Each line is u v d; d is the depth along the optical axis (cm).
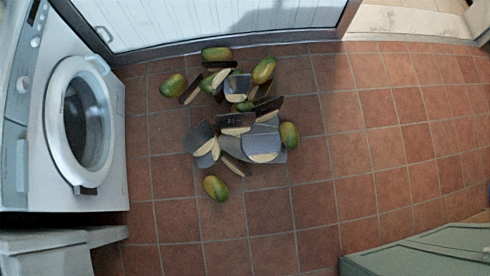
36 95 61.2
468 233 83.9
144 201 123.7
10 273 42.8
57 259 57.4
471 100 132.9
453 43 140.6
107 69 94.6
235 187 124.8
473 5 129.7
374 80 134.8
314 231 120.5
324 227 120.8
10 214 94.5
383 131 129.4
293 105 132.1
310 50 138.0
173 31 118.2
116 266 117.0
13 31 48.3
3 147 45.7
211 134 117.7
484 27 125.8
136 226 121.2
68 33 78.0
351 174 125.4
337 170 125.9
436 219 119.7
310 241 119.6
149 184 125.2
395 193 123.2
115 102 119.4
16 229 62.2
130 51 126.9
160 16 105.7
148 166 126.9
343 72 135.6
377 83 134.4
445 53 139.2
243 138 120.2
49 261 53.6
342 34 133.8
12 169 48.3
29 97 57.2
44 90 66.3
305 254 118.4
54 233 60.4
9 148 48.0
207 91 126.2
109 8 92.7
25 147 51.8
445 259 67.9
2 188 43.6
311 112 131.4
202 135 119.5
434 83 134.8
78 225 119.3
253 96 126.8
